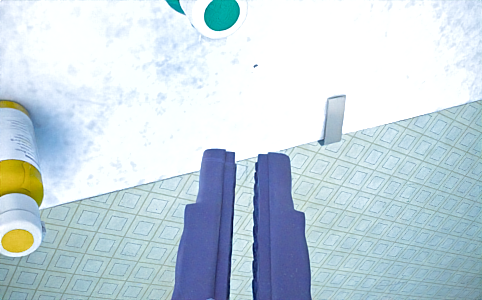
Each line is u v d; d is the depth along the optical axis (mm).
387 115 477
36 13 330
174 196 1468
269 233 178
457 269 2199
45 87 359
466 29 452
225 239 174
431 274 2147
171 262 1607
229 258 176
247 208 1583
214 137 429
